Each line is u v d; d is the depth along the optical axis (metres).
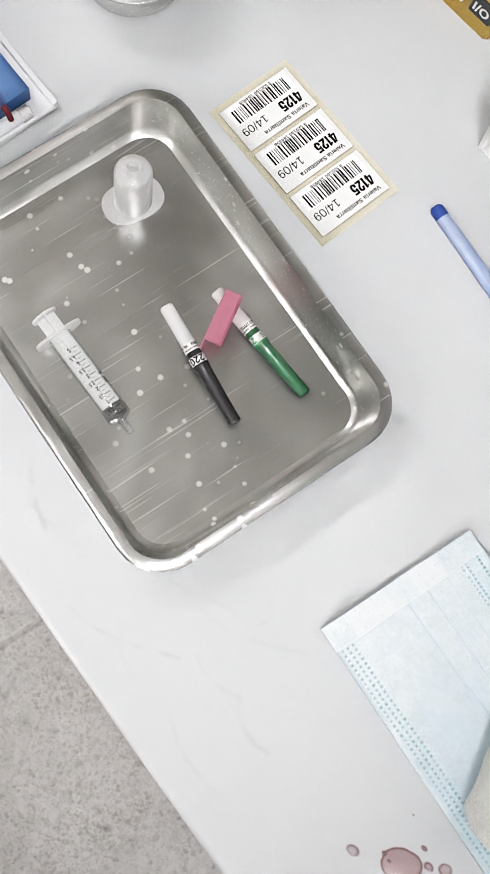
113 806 1.545
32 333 0.814
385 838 0.746
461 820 0.743
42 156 0.815
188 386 0.810
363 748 0.759
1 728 1.563
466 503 0.799
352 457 0.803
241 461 0.799
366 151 0.856
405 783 0.754
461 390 0.817
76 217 0.835
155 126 0.848
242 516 0.761
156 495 0.791
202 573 0.781
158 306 0.822
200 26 0.875
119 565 0.781
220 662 0.768
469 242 0.843
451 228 0.836
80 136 0.822
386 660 0.765
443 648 0.768
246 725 0.759
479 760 0.751
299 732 0.760
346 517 0.794
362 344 0.822
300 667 0.769
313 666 0.770
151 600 0.776
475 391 0.817
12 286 0.822
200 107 0.860
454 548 0.785
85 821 1.539
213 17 0.877
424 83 0.871
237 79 0.866
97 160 0.846
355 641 0.768
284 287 0.822
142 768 1.558
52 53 0.865
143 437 0.800
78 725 1.567
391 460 0.804
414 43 0.878
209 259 0.832
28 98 0.842
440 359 0.822
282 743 0.758
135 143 0.850
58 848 1.530
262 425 0.805
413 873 0.742
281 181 0.847
